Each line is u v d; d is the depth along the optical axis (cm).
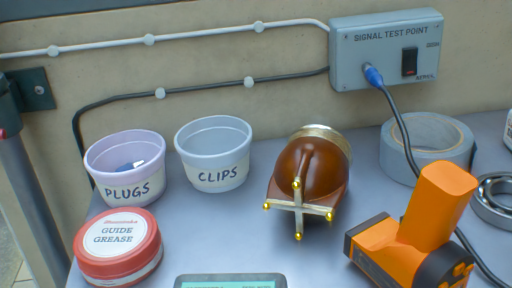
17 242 80.0
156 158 56.9
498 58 67.9
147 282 48.9
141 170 55.6
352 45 59.4
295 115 69.1
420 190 36.6
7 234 175.3
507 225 50.4
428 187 35.7
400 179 58.6
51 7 57.6
